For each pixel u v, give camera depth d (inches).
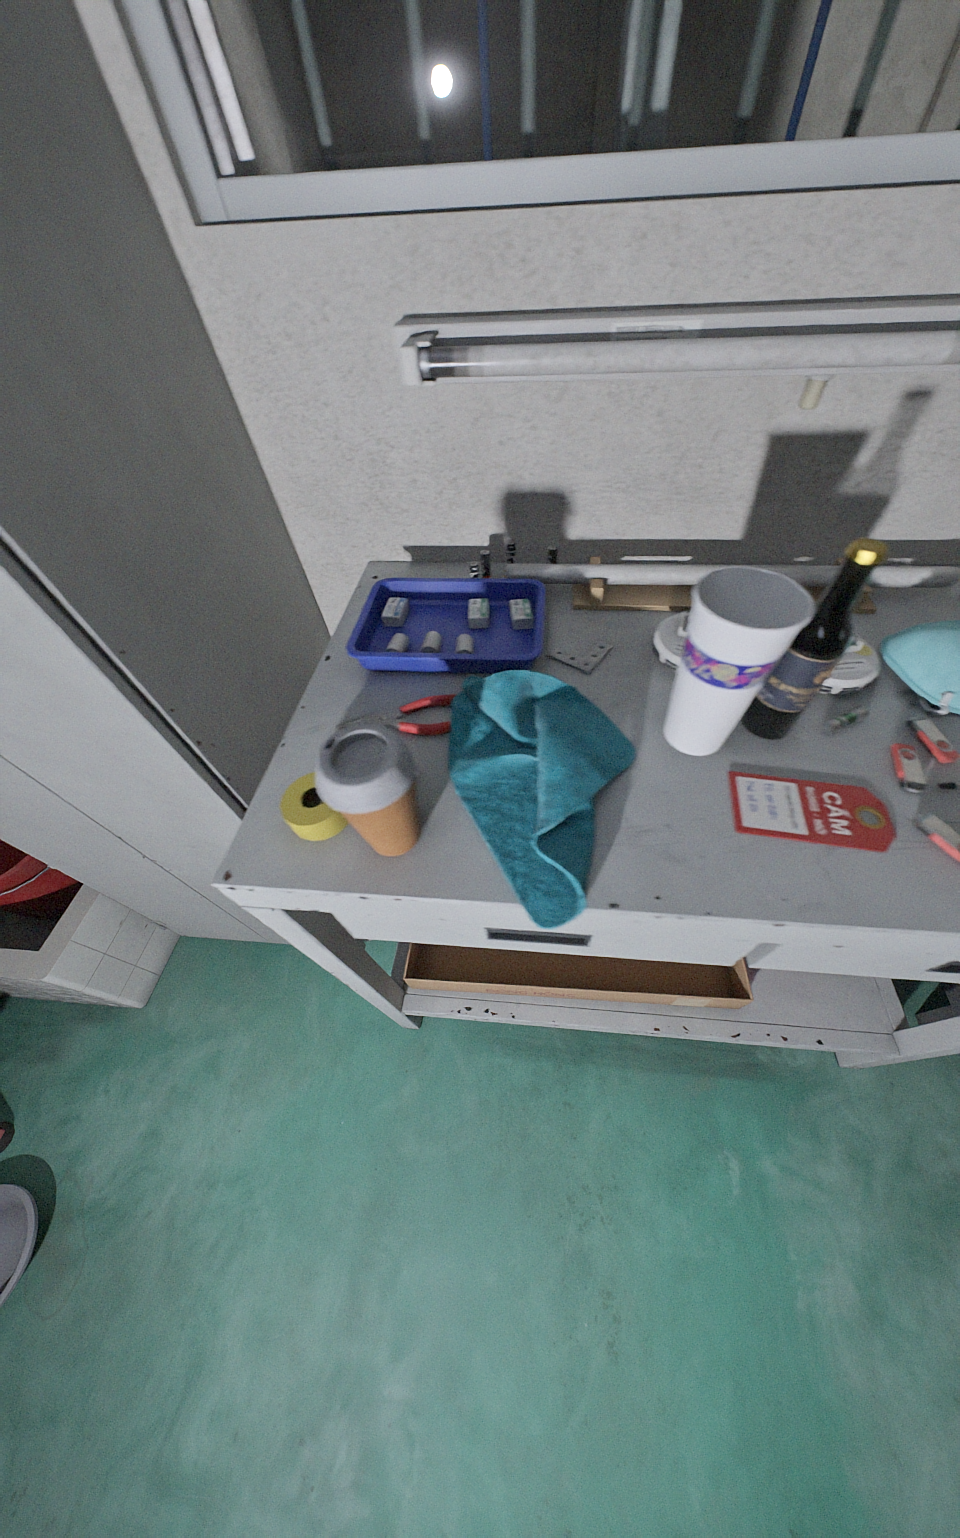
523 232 18.19
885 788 17.81
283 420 23.94
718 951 18.40
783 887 15.60
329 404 23.23
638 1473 27.76
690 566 24.73
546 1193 35.42
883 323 18.30
